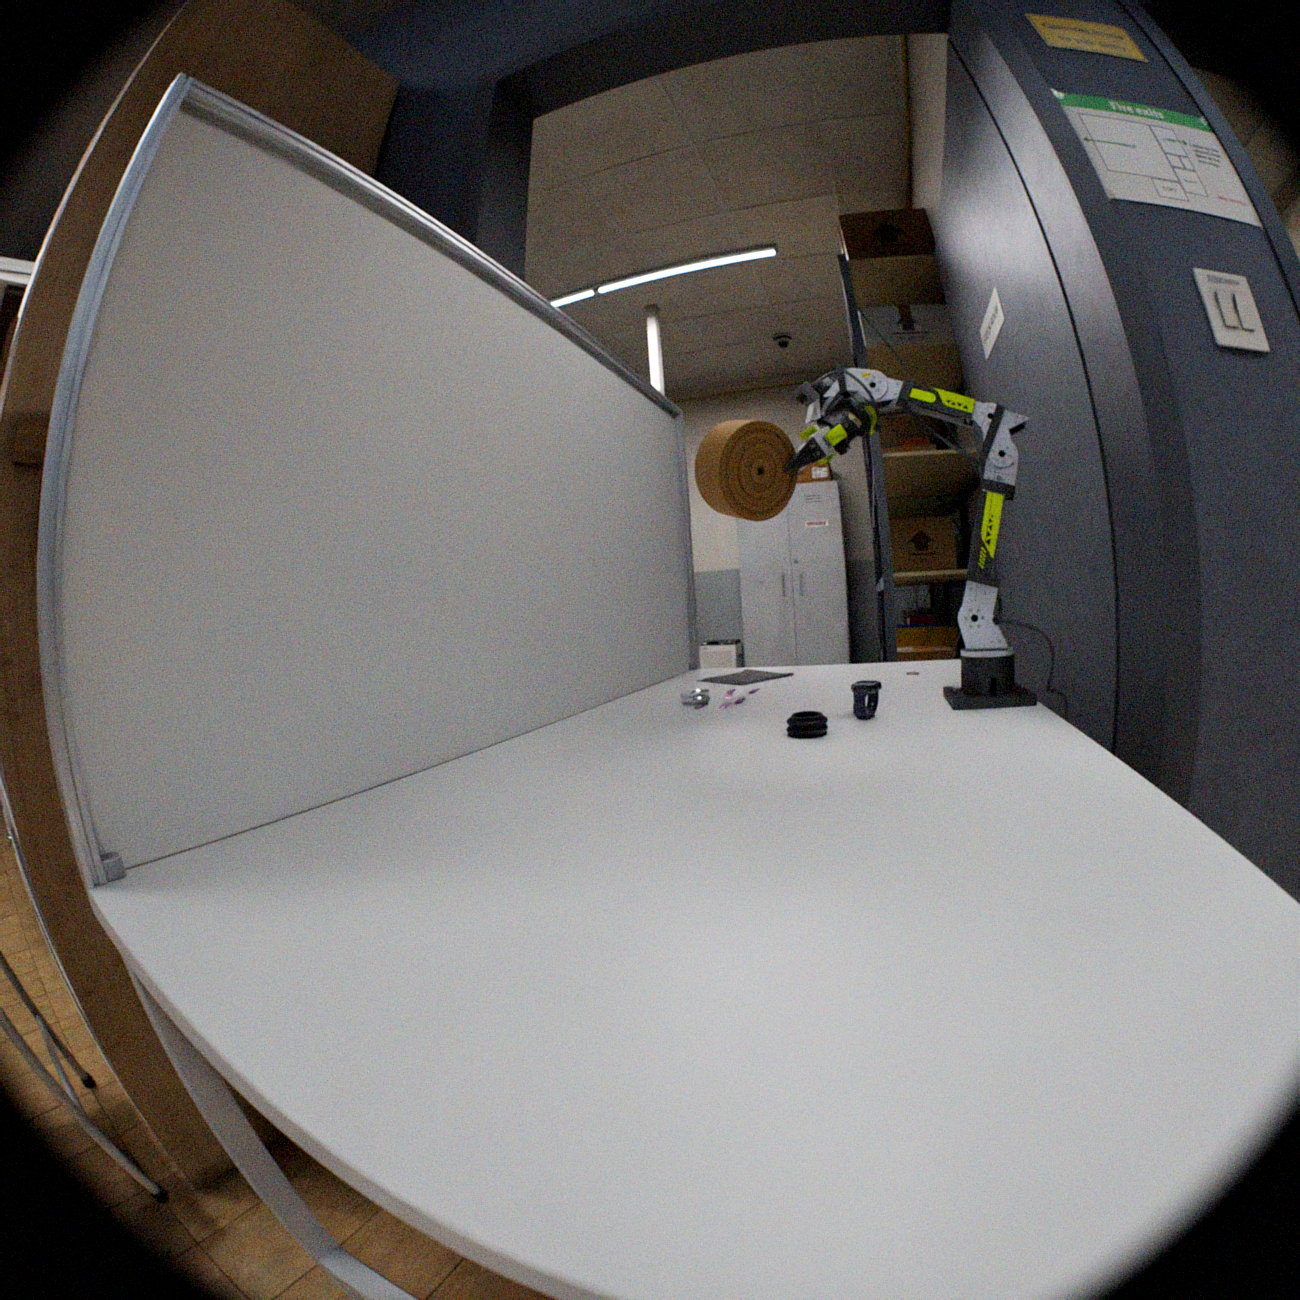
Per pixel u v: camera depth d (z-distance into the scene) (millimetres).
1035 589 1121
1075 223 509
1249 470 430
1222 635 465
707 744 742
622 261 3046
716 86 1603
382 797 546
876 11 592
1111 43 368
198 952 217
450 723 715
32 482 393
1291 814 405
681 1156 133
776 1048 187
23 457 367
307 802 490
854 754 627
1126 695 618
